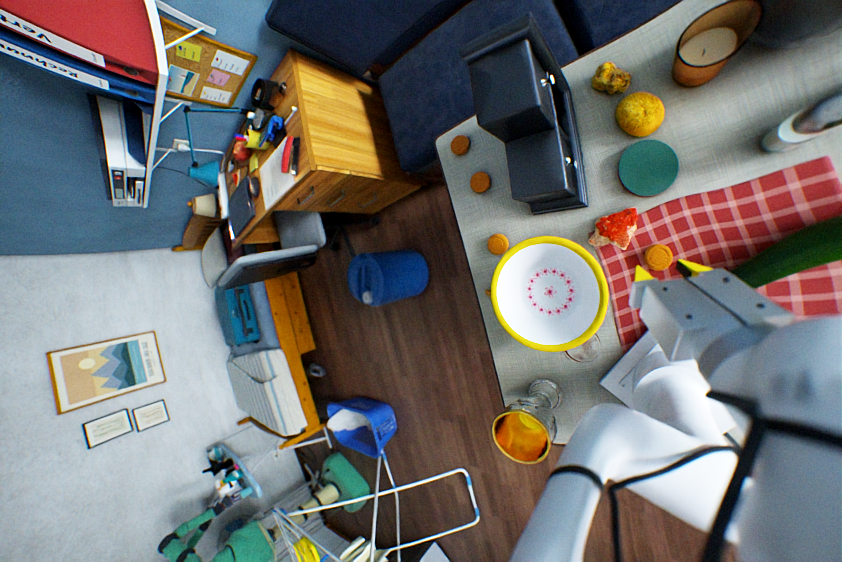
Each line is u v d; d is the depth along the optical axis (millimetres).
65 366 1861
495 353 643
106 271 2163
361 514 2621
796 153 308
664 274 425
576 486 213
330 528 3157
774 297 336
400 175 1386
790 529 106
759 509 117
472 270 650
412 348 1810
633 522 1107
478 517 1656
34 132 979
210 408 2635
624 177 432
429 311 1685
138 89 667
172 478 2199
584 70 445
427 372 1763
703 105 353
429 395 1781
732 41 302
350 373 2270
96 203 1492
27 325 1784
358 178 1193
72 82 842
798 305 323
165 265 2584
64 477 1774
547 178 417
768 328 186
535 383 583
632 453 239
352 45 953
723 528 120
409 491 2067
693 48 325
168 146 1284
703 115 355
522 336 552
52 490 1738
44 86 841
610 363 496
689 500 208
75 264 2010
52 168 1153
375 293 1389
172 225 2192
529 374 599
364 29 895
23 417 1711
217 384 2754
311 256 1460
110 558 1852
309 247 1433
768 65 311
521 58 321
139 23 631
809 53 296
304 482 3183
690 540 978
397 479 2132
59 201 1375
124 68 606
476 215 624
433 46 944
